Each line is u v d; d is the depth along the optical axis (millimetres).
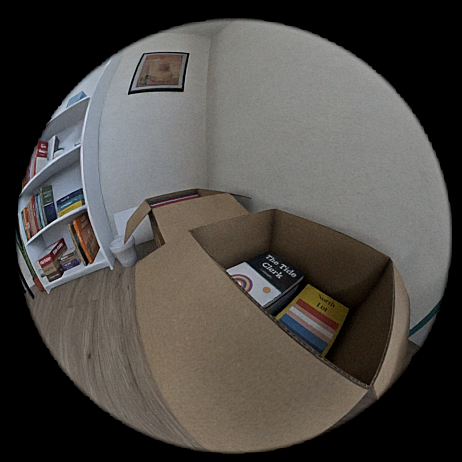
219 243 371
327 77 136
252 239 445
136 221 427
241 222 388
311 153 382
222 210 487
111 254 619
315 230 343
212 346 101
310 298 315
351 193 315
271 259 443
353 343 119
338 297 305
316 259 361
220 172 901
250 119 526
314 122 309
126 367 168
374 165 209
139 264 244
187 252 233
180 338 111
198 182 1051
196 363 87
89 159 346
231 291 150
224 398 53
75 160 313
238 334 107
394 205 188
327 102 220
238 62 326
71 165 314
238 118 582
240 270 399
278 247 490
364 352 67
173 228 369
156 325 127
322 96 217
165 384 63
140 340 278
